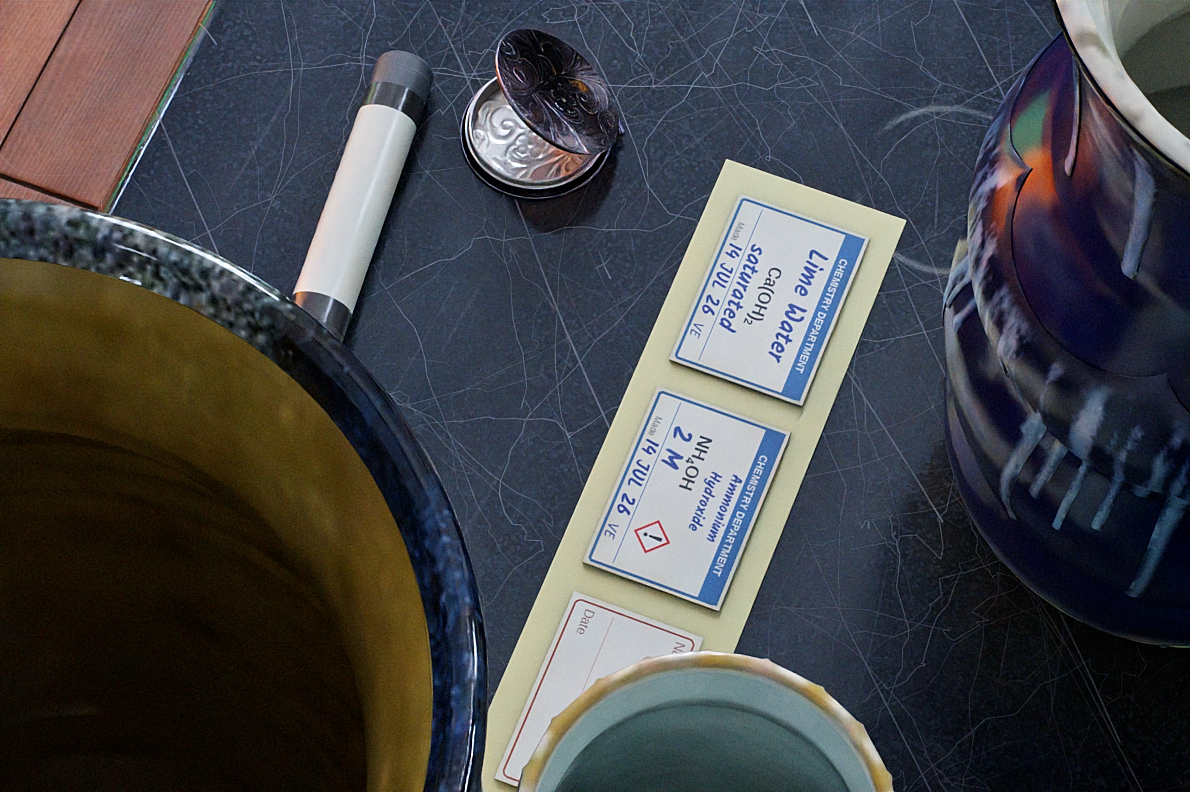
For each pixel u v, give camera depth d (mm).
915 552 773
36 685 680
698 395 789
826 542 774
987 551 774
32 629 665
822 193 814
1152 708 757
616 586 767
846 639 763
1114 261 606
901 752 751
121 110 1748
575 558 770
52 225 527
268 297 521
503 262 805
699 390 790
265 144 819
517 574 769
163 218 809
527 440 784
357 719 641
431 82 818
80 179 1729
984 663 761
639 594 767
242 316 524
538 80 800
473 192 814
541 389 790
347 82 827
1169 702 758
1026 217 628
